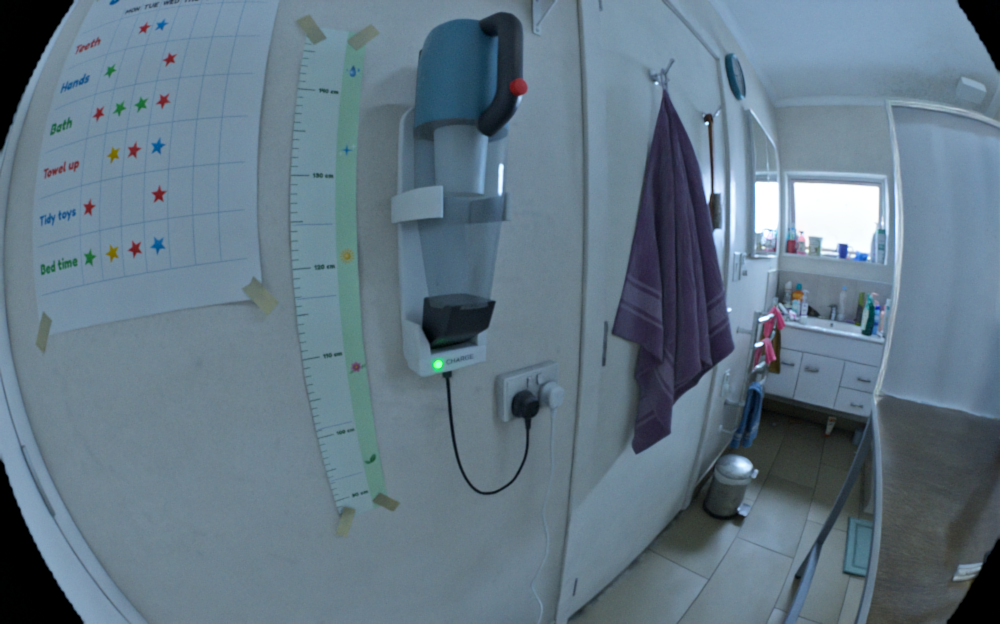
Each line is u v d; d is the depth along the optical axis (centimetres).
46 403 12.0
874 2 52.7
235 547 28.6
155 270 22.6
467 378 49.4
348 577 39.4
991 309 34.4
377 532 42.3
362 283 38.0
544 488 65.2
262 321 31.0
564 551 74.6
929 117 43.4
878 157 139.4
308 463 35.5
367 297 38.6
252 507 30.6
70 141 11.9
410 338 39.7
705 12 97.2
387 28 33.4
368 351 39.5
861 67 105.1
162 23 15.6
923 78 74.9
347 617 39.1
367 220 37.2
